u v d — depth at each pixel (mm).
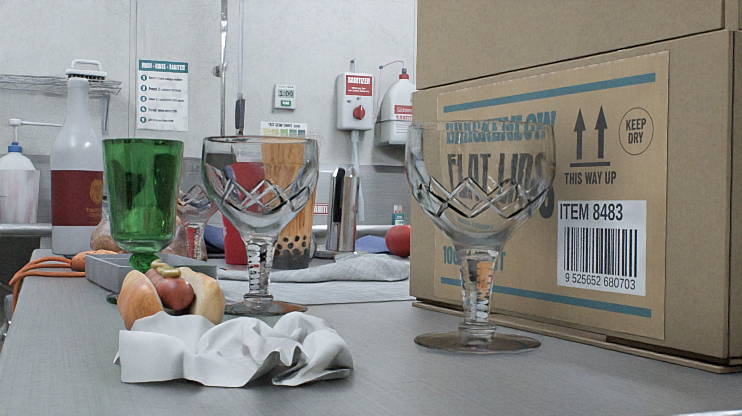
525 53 681
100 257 1049
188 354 464
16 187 3013
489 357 562
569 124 635
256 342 490
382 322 717
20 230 2781
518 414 412
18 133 3409
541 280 660
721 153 517
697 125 533
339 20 3835
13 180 3010
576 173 627
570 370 523
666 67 554
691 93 537
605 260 600
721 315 516
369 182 3822
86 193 1406
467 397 446
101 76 3365
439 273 785
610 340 606
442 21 787
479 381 486
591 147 614
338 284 986
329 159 3826
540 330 663
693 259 534
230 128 3682
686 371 525
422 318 746
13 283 1094
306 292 928
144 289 550
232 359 502
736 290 519
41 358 534
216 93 3661
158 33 3581
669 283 551
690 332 536
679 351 552
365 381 481
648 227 566
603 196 603
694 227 534
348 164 3832
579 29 627
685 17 542
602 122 605
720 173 518
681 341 542
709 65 526
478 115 735
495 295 711
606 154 601
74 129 1410
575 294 627
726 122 514
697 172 532
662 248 556
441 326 699
